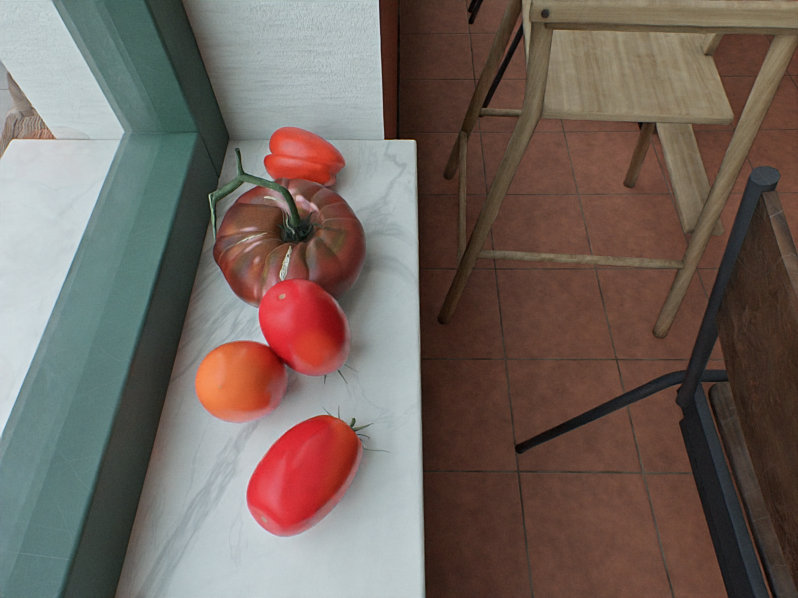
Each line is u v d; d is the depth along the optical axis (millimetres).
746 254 417
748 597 601
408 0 2015
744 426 457
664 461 1109
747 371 435
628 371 1215
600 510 1060
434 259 1385
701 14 666
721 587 990
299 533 287
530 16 683
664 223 1440
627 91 873
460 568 1008
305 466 286
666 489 1080
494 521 1050
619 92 872
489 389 1195
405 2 2008
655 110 848
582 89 877
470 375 1213
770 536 610
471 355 1239
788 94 1708
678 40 943
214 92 458
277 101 465
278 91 456
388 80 658
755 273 399
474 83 1757
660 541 1030
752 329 414
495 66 1179
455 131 1638
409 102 1711
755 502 629
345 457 301
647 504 1065
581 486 1084
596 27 707
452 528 1044
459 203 1239
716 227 1028
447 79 1769
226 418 303
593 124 1647
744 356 439
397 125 1507
